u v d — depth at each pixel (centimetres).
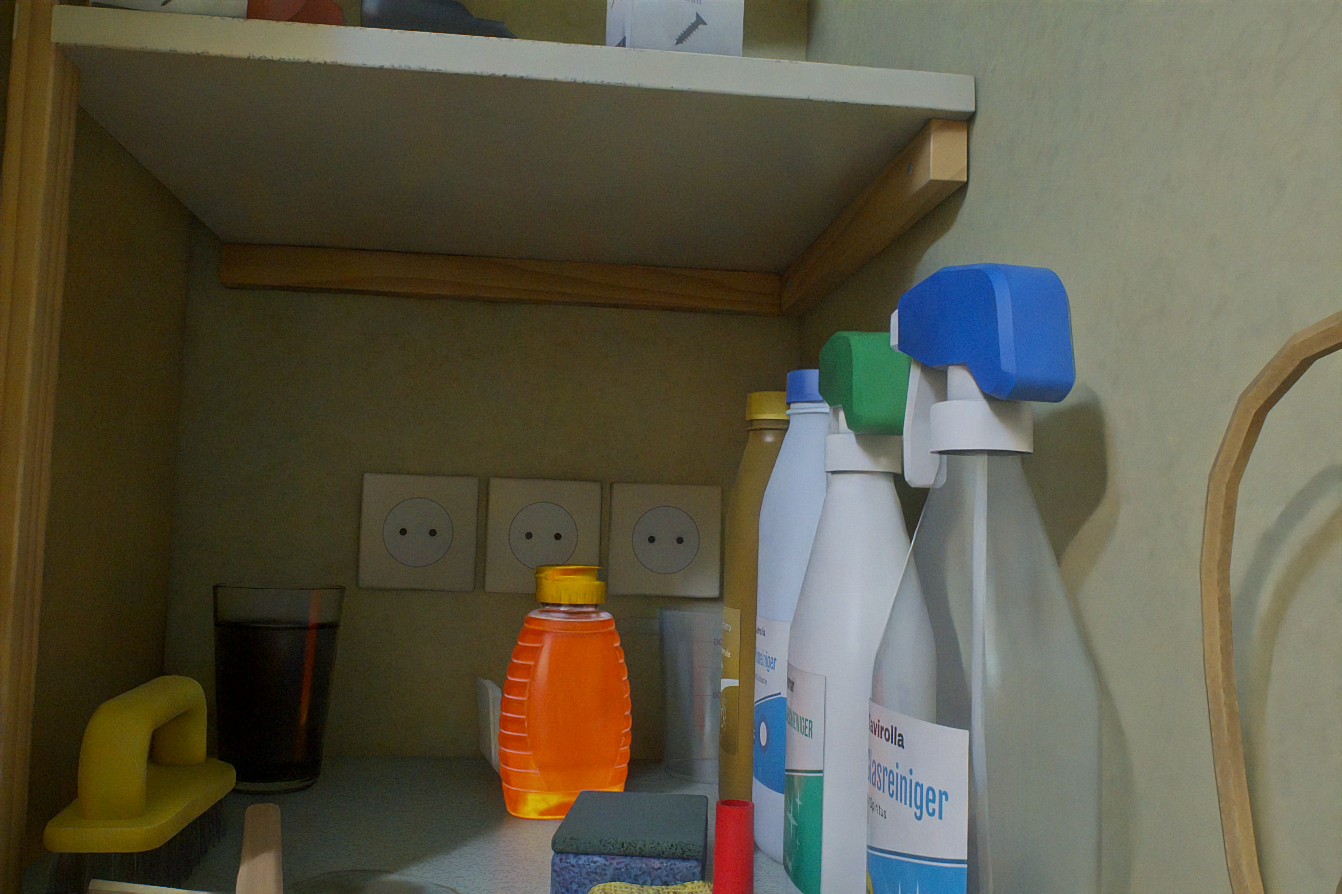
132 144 61.7
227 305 84.0
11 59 48.7
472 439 85.4
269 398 83.9
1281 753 30.4
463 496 84.1
